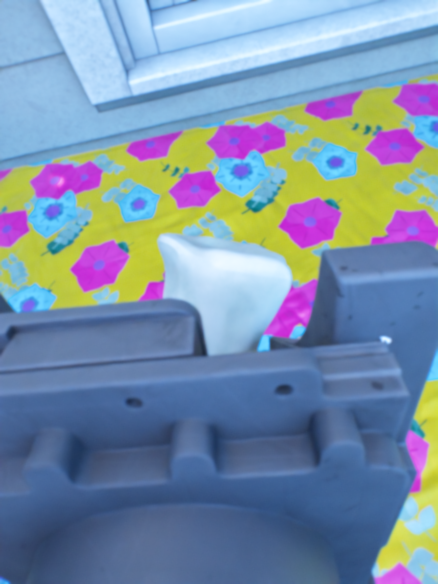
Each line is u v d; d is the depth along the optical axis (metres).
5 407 0.051
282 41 0.577
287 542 0.058
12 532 0.063
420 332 0.069
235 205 0.540
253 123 0.609
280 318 0.455
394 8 0.574
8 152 0.689
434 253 0.065
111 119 0.662
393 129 0.562
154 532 0.055
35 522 0.060
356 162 0.544
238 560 0.053
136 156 0.613
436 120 0.558
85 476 0.055
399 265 0.063
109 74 0.580
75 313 0.060
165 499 0.057
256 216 0.527
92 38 0.534
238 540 0.055
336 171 0.542
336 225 0.502
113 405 0.051
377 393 0.052
